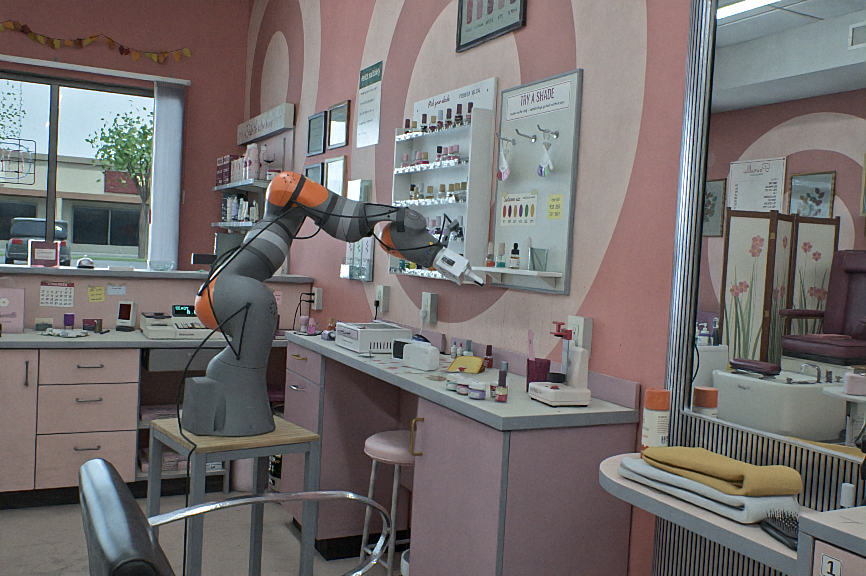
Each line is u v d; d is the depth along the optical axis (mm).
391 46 3667
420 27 3399
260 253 2411
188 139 5966
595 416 2055
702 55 1772
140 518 1106
